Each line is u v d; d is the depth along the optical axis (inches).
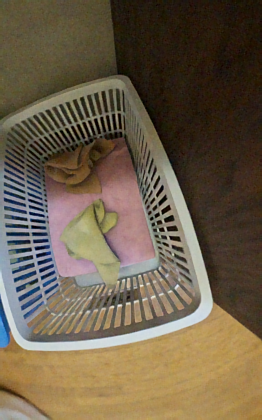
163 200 12.93
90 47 10.43
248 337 12.91
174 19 2.93
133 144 13.35
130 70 9.54
